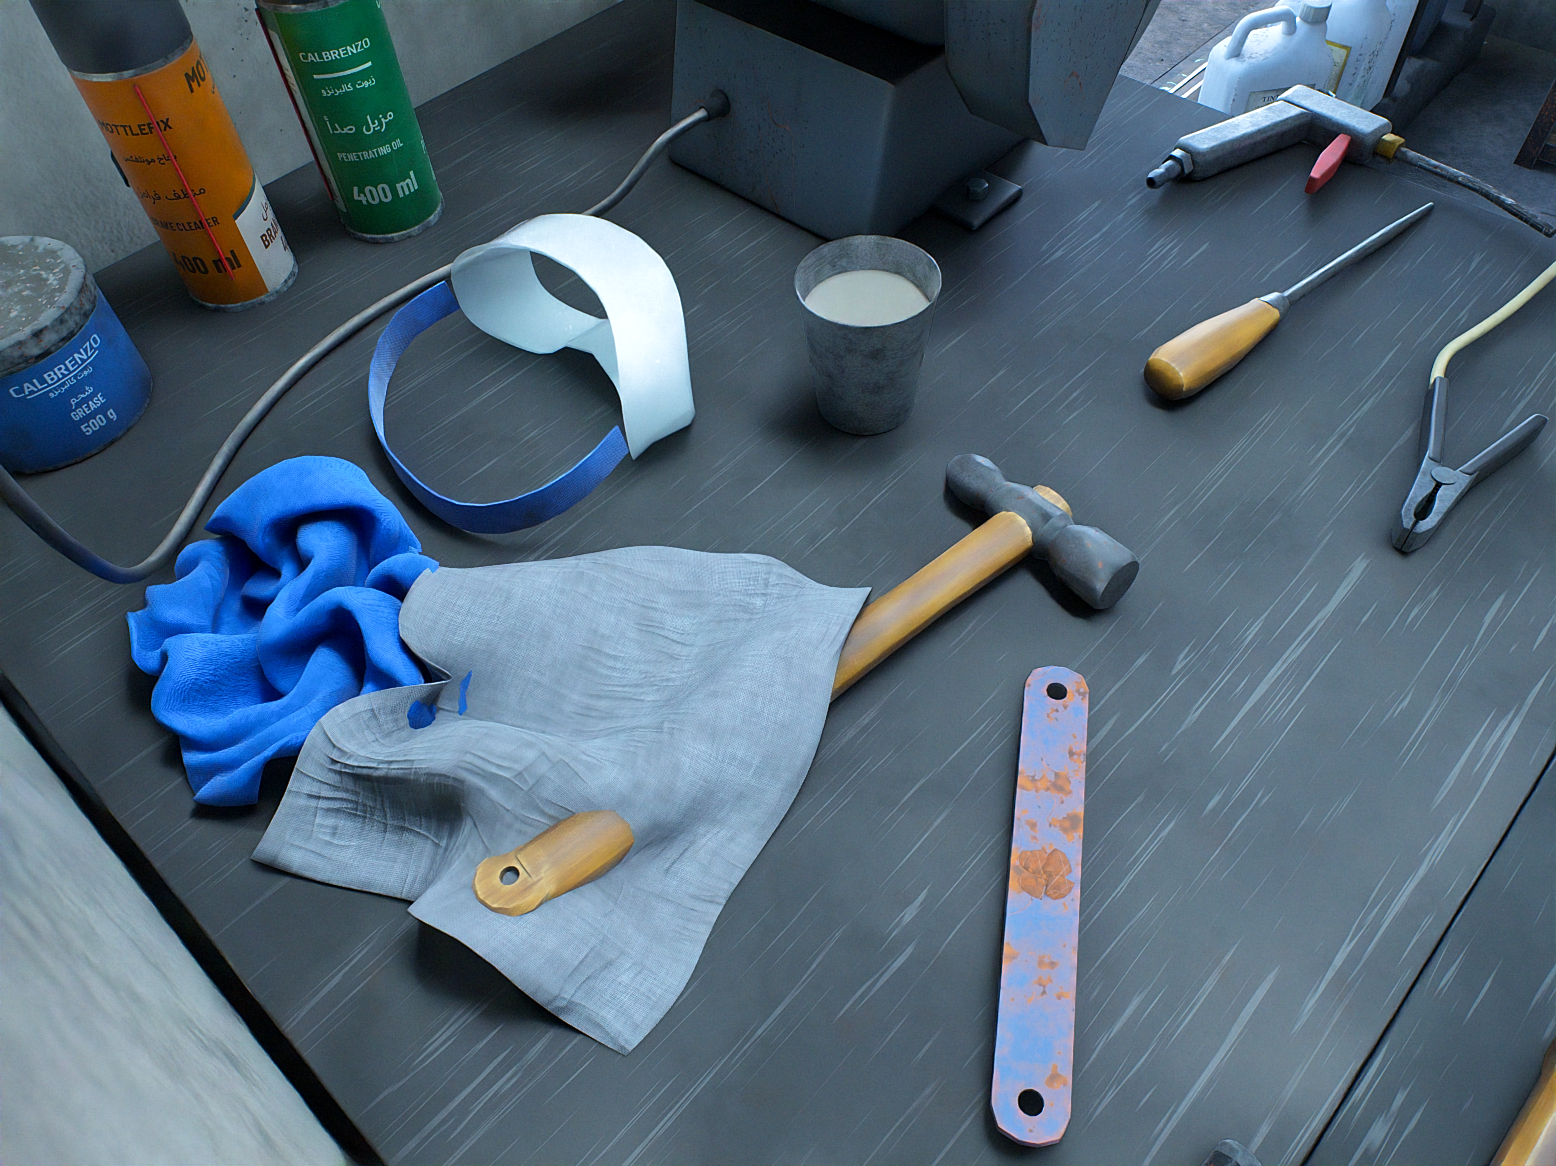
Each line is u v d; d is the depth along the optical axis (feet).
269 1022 1.699
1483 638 1.657
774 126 2.259
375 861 1.517
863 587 1.767
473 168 2.527
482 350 2.151
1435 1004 1.350
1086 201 2.345
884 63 2.080
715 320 2.172
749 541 1.835
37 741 1.834
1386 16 6.579
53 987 0.814
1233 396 1.982
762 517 1.864
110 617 1.802
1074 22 1.761
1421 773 1.532
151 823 1.577
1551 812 1.489
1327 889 1.441
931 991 1.387
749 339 2.134
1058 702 1.578
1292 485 1.852
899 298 1.872
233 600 1.781
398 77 2.200
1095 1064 1.328
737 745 1.509
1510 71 8.158
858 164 2.161
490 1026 1.387
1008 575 1.768
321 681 1.604
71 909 1.073
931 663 1.676
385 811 1.528
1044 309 2.146
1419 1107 1.283
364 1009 1.407
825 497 1.884
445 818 1.504
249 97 2.522
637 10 2.935
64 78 2.242
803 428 1.985
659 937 1.439
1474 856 1.458
